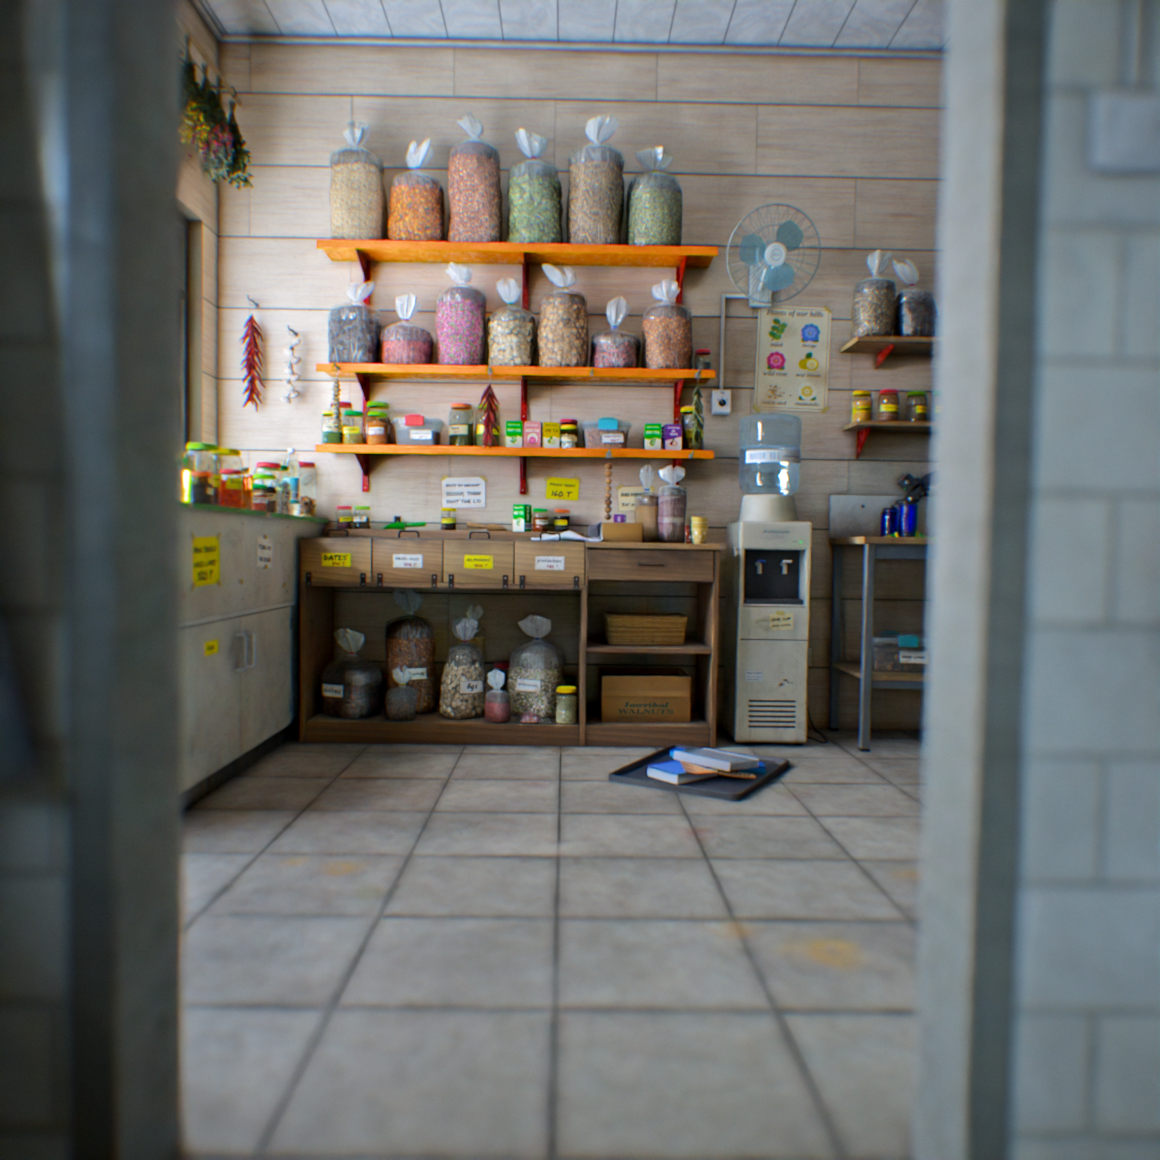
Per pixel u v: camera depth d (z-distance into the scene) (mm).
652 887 2200
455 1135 1258
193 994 1641
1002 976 1031
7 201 987
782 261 3832
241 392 4131
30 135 985
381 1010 1596
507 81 4092
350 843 2491
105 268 988
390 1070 1413
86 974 1018
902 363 4164
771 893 2172
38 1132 1027
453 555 3712
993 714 1020
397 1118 1294
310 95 4083
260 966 1755
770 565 3908
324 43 4063
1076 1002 1037
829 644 4210
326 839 2521
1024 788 1027
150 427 1084
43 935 1019
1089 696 1023
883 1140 1261
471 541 3711
